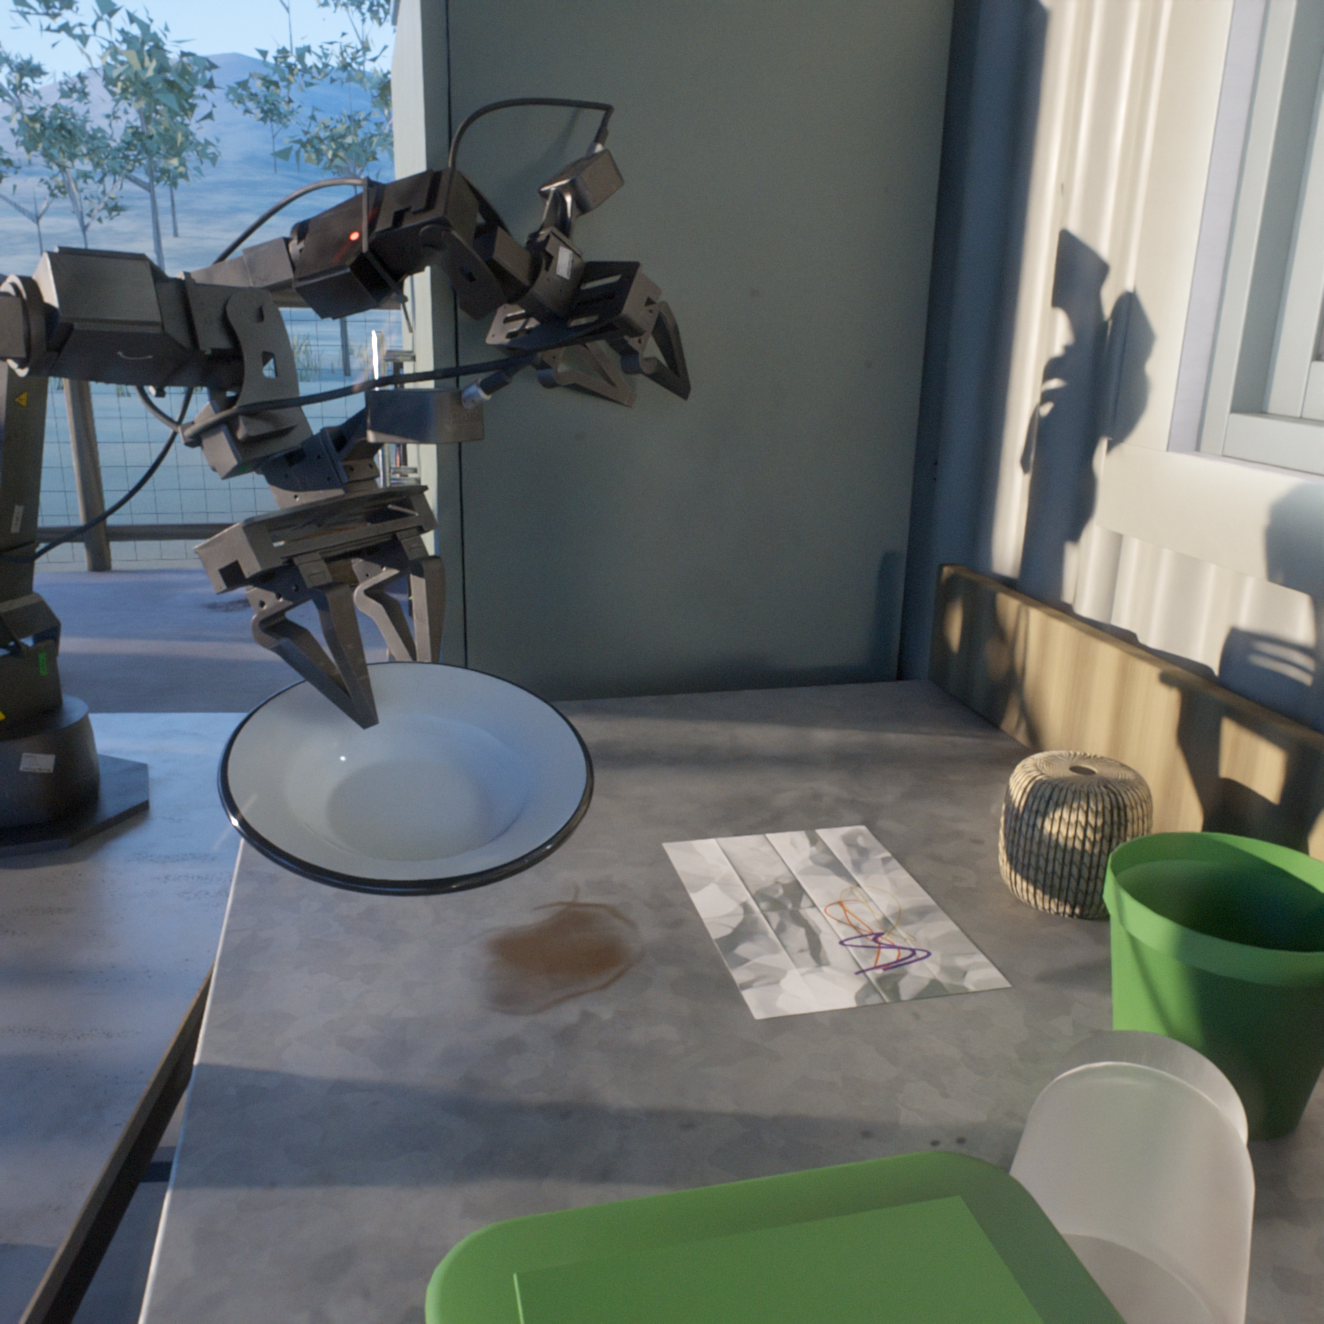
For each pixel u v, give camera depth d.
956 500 1.016
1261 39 0.663
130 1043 0.710
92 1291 1.456
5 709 0.974
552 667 1.033
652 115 0.919
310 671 0.603
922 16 0.947
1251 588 0.670
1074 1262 0.274
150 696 3.524
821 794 0.764
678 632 1.052
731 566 1.046
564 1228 0.280
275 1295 0.377
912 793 0.769
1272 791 0.617
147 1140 0.674
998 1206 0.290
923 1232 0.280
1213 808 0.662
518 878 0.646
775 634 1.076
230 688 3.610
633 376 0.975
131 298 0.547
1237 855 0.509
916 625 1.117
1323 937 0.483
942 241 1.020
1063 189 0.830
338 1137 0.447
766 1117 0.464
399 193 0.755
